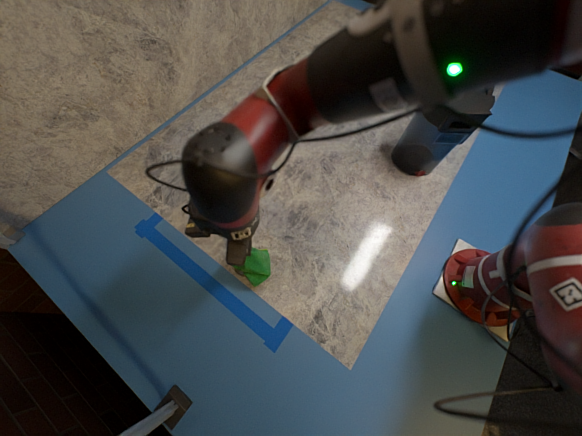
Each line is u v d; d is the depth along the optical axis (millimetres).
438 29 154
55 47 547
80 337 1111
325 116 266
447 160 825
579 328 278
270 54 1063
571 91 988
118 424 850
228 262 413
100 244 680
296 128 306
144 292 626
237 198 259
